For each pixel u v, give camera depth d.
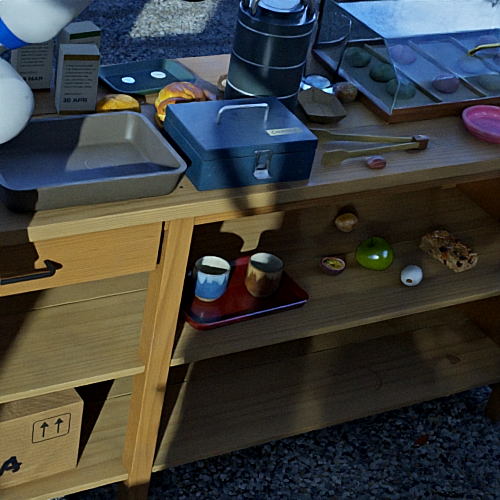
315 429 2.491
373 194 2.109
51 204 1.780
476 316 2.863
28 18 1.393
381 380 2.639
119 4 4.611
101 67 2.192
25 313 2.189
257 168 1.922
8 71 1.355
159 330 2.058
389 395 2.599
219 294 2.276
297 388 2.573
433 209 2.736
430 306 2.412
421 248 2.580
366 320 2.339
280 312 2.310
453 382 2.671
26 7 1.385
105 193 1.811
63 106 2.041
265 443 2.659
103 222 1.805
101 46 4.251
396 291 2.430
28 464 2.196
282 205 2.017
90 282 2.300
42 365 2.074
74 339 2.147
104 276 1.894
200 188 1.897
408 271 2.431
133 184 1.822
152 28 4.454
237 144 1.882
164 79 2.214
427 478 2.617
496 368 2.739
